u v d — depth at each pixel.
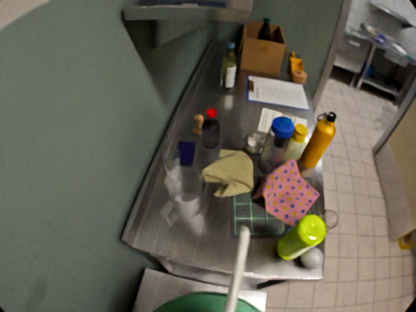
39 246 0.265
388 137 1.733
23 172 0.232
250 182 0.718
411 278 1.071
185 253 0.595
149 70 0.589
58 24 0.229
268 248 0.602
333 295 1.153
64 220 0.336
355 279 1.201
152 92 0.648
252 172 0.750
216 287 0.764
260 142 0.856
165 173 0.763
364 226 1.472
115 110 0.465
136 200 0.631
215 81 1.106
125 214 0.608
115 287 0.570
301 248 0.448
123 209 0.591
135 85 0.531
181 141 0.837
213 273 1.131
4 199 0.197
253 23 1.250
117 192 0.542
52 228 0.302
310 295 1.181
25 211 0.238
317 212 0.666
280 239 0.575
